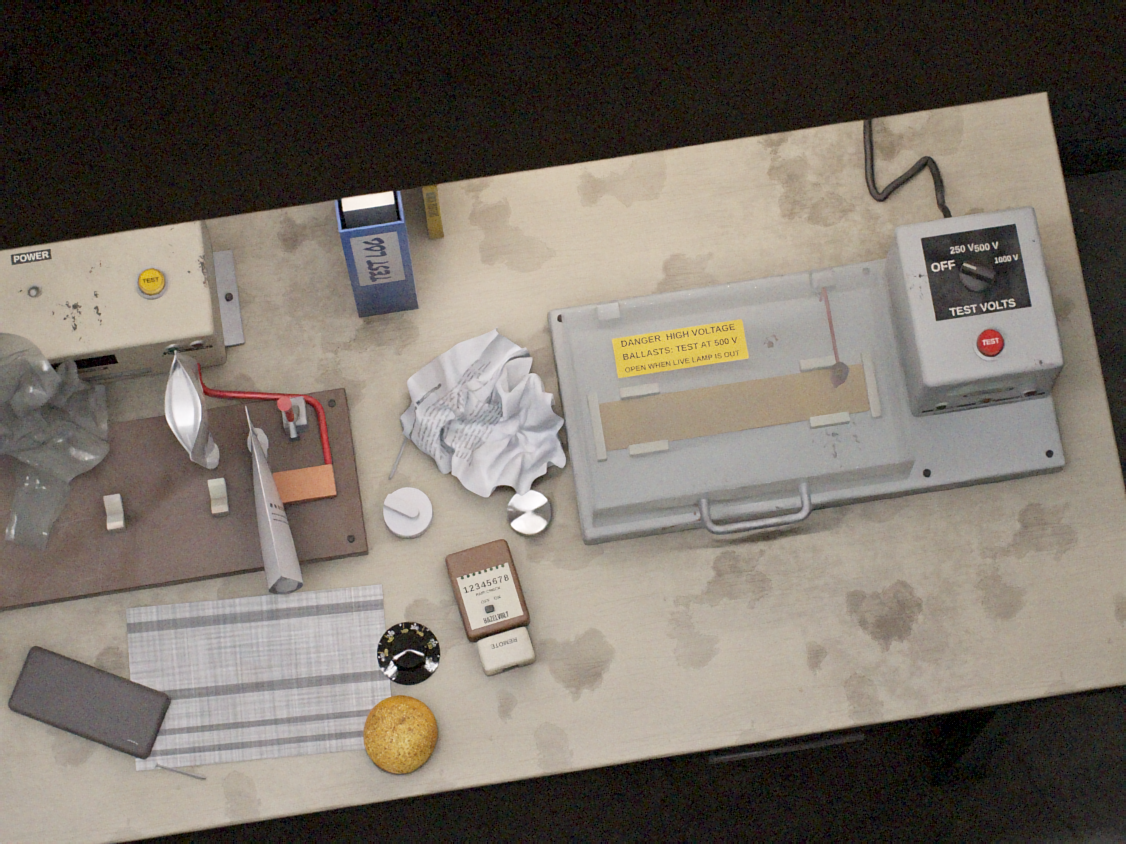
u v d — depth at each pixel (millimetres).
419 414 3383
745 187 3486
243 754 3344
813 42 1413
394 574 3389
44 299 3329
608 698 3358
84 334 3320
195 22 1387
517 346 3436
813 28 1410
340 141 1413
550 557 3393
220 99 1398
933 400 3329
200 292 3330
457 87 1406
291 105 1402
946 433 3392
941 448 3388
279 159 1414
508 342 3431
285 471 3384
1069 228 3474
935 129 3500
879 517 3402
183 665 3366
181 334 3321
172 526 3383
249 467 3398
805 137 3498
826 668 3365
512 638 3345
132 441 3404
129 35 1387
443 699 3359
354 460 3400
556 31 1399
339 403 3413
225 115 1401
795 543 3396
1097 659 3367
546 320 3452
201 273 3335
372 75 1400
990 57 1425
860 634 3373
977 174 3488
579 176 3489
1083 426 3424
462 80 1405
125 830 3328
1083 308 3454
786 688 3360
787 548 3394
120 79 1389
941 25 1416
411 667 3347
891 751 4250
